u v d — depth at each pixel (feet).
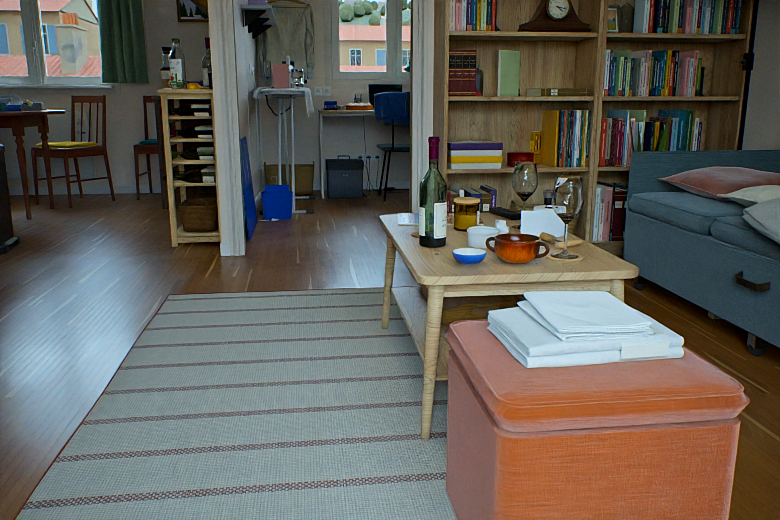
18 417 6.033
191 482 4.980
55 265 11.574
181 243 13.343
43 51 19.376
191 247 12.984
